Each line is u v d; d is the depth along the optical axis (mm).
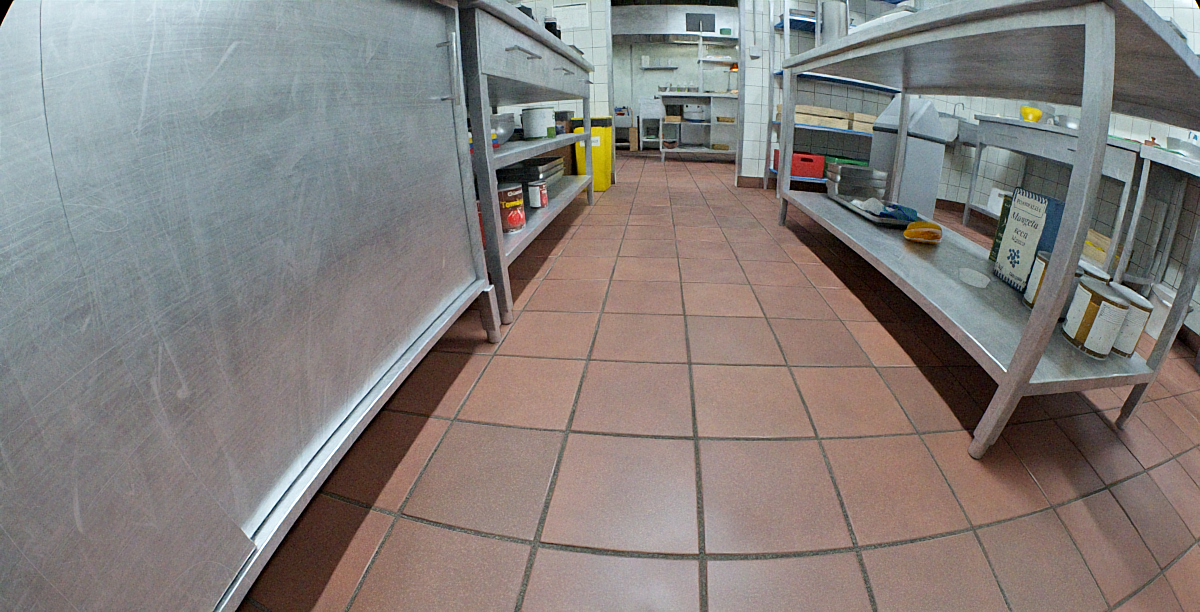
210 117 257
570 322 1144
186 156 239
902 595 389
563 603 452
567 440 734
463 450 709
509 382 900
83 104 113
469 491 623
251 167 327
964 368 829
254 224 345
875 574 430
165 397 235
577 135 1948
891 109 1896
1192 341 611
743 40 2549
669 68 6284
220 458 295
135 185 189
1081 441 509
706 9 5004
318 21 366
